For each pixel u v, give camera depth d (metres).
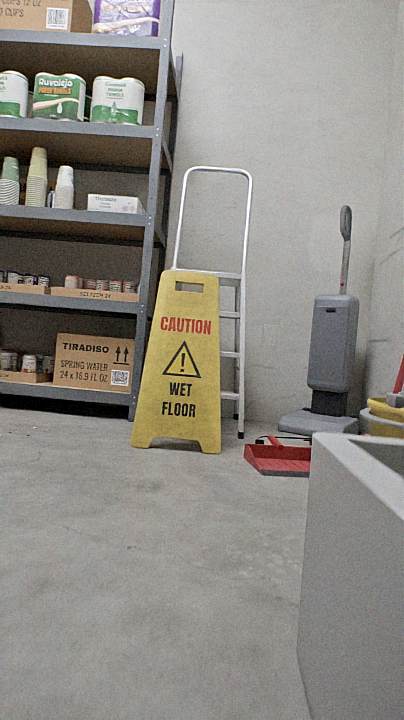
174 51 2.531
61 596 0.625
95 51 2.195
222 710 0.450
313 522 0.498
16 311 2.604
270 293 2.524
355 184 2.489
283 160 2.508
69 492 1.055
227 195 2.528
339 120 2.489
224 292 2.538
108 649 0.525
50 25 2.145
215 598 0.655
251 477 1.329
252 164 2.518
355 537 0.349
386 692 0.269
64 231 2.486
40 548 0.761
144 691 0.466
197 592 0.667
